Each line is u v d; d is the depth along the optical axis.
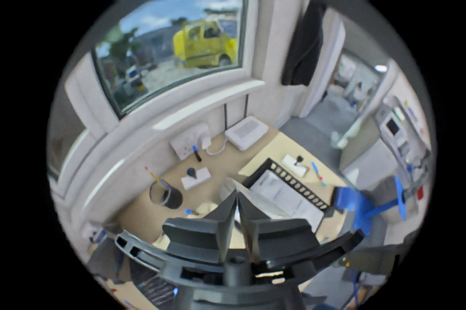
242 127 0.520
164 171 0.390
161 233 0.254
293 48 0.421
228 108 0.472
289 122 1.796
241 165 0.444
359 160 0.911
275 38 0.340
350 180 1.127
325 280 0.396
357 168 0.971
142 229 0.240
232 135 0.486
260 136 0.519
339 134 1.808
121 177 0.223
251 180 0.405
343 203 0.303
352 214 0.874
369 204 0.894
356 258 0.067
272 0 0.153
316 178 0.425
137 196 0.310
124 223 0.223
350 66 3.953
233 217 0.088
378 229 0.562
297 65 0.524
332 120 2.090
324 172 0.445
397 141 0.424
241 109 0.549
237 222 0.315
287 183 0.402
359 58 1.789
